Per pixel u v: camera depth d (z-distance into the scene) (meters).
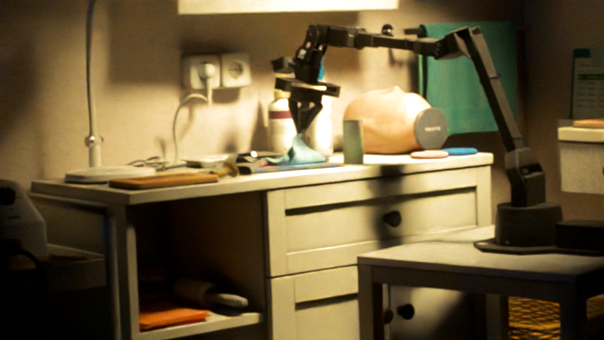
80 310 2.820
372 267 2.781
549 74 3.722
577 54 3.637
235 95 3.241
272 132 3.217
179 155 3.160
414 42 2.889
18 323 2.876
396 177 3.015
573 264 2.602
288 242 2.865
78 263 2.507
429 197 3.084
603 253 2.674
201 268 3.021
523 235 2.760
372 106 3.246
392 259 2.745
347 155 3.031
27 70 2.932
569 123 3.616
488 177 3.174
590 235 2.693
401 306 3.037
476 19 3.672
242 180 2.783
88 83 2.906
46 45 2.955
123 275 2.676
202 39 3.181
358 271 2.800
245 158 3.037
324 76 3.389
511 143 2.806
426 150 3.325
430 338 3.106
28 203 2.644
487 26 3.572
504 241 2.789
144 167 2.886
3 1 2.893
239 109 3.249
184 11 2.968
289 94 3.331
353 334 2.977
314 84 3.024
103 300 2.744
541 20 3.728
